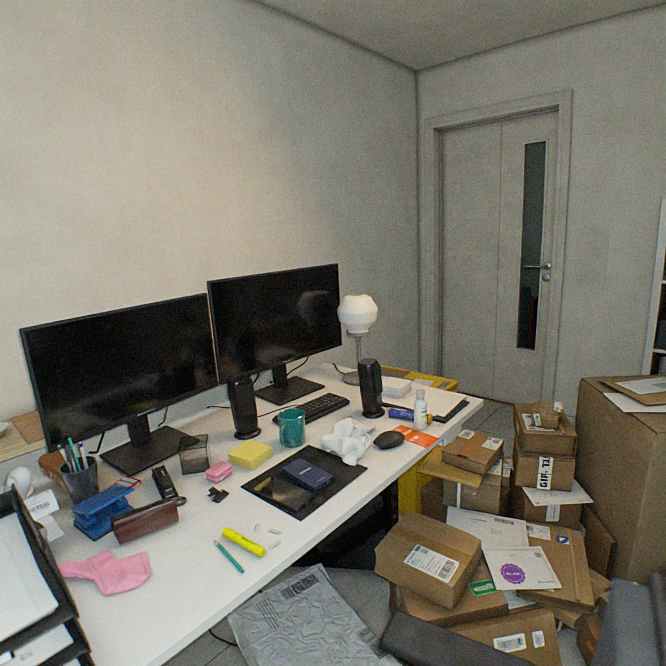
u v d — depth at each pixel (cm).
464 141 291.7
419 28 224.4
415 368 342.4
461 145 293.8
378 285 289.4
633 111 214.6
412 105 293.8
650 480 121.1
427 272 321.7
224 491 103.0
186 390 133.0
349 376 177.2
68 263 146.2
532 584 127.0
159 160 166.0
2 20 120.7
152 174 164.7
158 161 165.8
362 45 244.3
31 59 128.4
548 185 261.7
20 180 131.7
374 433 130.6
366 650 124.9
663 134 208.1
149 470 115.2
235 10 181.2
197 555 83.0
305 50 214.6
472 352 323.4
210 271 190.5
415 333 335.3
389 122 276.2
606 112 223.2
